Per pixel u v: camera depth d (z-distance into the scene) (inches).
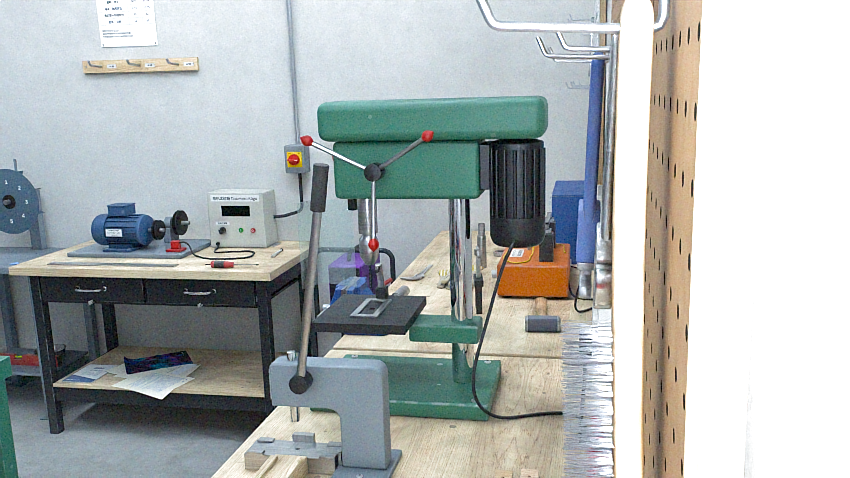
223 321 153.49
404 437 58.70
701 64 9.65
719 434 10.95
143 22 143.88
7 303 159.81
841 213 7.45
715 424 10.93
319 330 63.03
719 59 9.96
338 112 60.40
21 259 146.87
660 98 14.56
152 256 134.79
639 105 12.54
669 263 12.71
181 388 133.31
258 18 139.54
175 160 148.45
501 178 60.23
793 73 9.22
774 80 10.13
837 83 7.63
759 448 10.77
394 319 63.17
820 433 8.05
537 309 86.96
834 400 7.61
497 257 117.29
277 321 151.14
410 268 112.01
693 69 10.21
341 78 138.76
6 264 142.96
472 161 59.89
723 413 10.88
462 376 65.02
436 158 60.41
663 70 14.08
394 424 60.98
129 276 127.48
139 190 151.26
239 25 140.50
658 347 14.40
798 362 8.87
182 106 145.90
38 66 150.08
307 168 141.74
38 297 134.45
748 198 10.23
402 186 61.41
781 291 9.64
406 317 63.61
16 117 153.28
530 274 93.66
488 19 13.07
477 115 58.31
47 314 136.09
